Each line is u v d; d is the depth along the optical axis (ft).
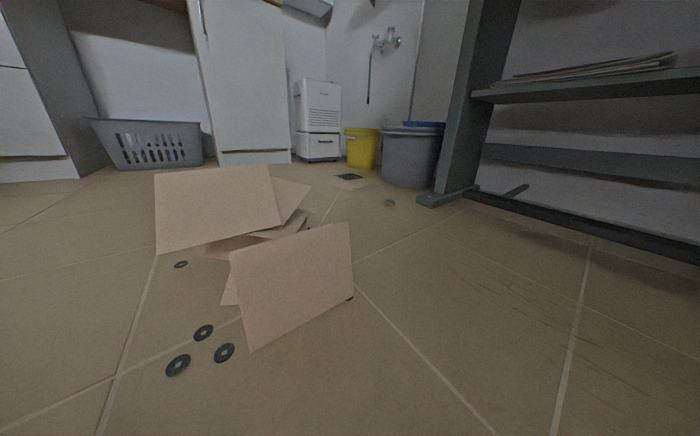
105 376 0.741
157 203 0.973
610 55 2.127
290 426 0.638
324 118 4.988
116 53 3.972
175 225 0.961
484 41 2.170
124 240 1.569
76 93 3.435
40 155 2.842
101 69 3.918
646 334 0.994
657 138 1.990
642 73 1.366
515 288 1.251
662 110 1.943
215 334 0.904
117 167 3.544
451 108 2.377
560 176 2.591
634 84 1.445
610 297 1.214
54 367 0.761
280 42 4.107
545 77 1.747
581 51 2.279
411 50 3.993
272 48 4.052
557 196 2.647
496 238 1.842
